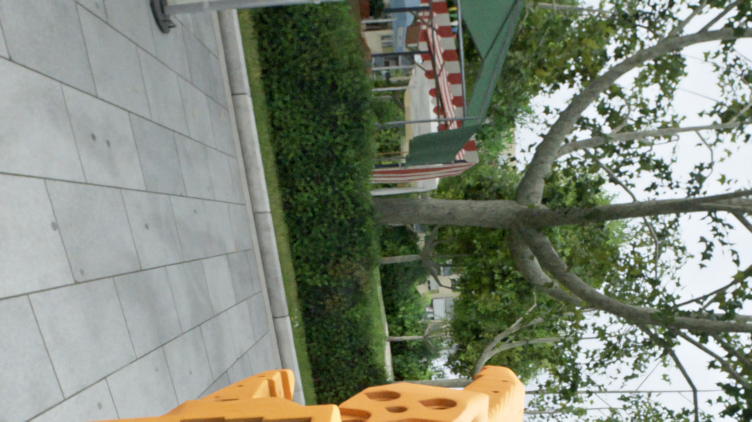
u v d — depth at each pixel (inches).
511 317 854.25
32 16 70.86
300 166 208.80
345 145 209.54
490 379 5.98
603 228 255.91
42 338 69.28
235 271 161.94
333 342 242.51
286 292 208.67
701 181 430.68
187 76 133.40
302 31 191.56
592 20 328.18
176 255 117.14
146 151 105.87
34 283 68.45
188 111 132.26
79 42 82.91
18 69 67.53
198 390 122.54
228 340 148.53
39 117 71.66
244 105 175.85
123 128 96.63
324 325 237.69
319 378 251.53
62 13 78.32
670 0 300.68
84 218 81.54
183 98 129.33
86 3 85.57
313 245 222.45
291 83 200.29
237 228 168.48
